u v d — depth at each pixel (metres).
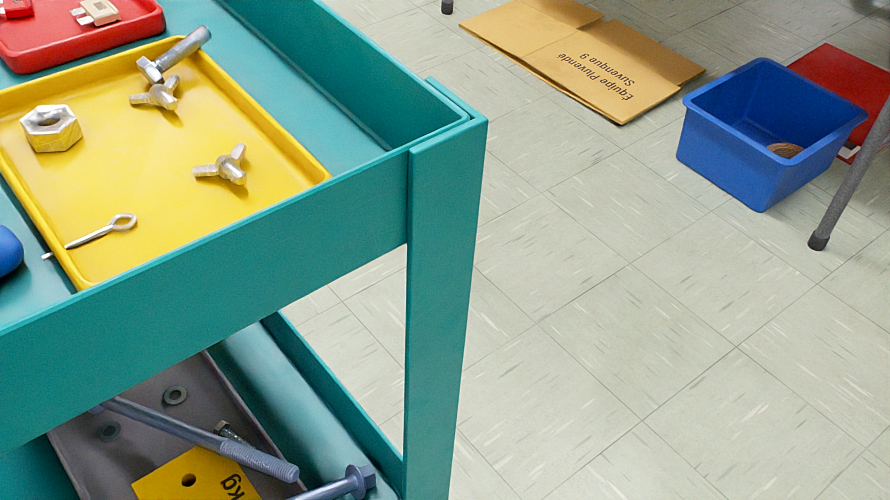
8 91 0.343
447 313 0.361
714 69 1.865
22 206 0.314
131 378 0.260
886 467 1.161
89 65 0.359
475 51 1.873
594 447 1.159
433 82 0.308
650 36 1.954
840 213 1.398
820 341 1.316
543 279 1.383
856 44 1.968
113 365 0.251
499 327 1.304
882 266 1.443
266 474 0.562
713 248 1.455
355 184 0.273
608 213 1.507
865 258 1.455
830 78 1.768
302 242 0.274
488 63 1.841
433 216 0.308
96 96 0.361
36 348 0.228
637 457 1.152
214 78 0.368
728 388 1.243
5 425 0.238
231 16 0.419
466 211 0.321
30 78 0.372
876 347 1.314
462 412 1.189
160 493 0.527
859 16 2.063
